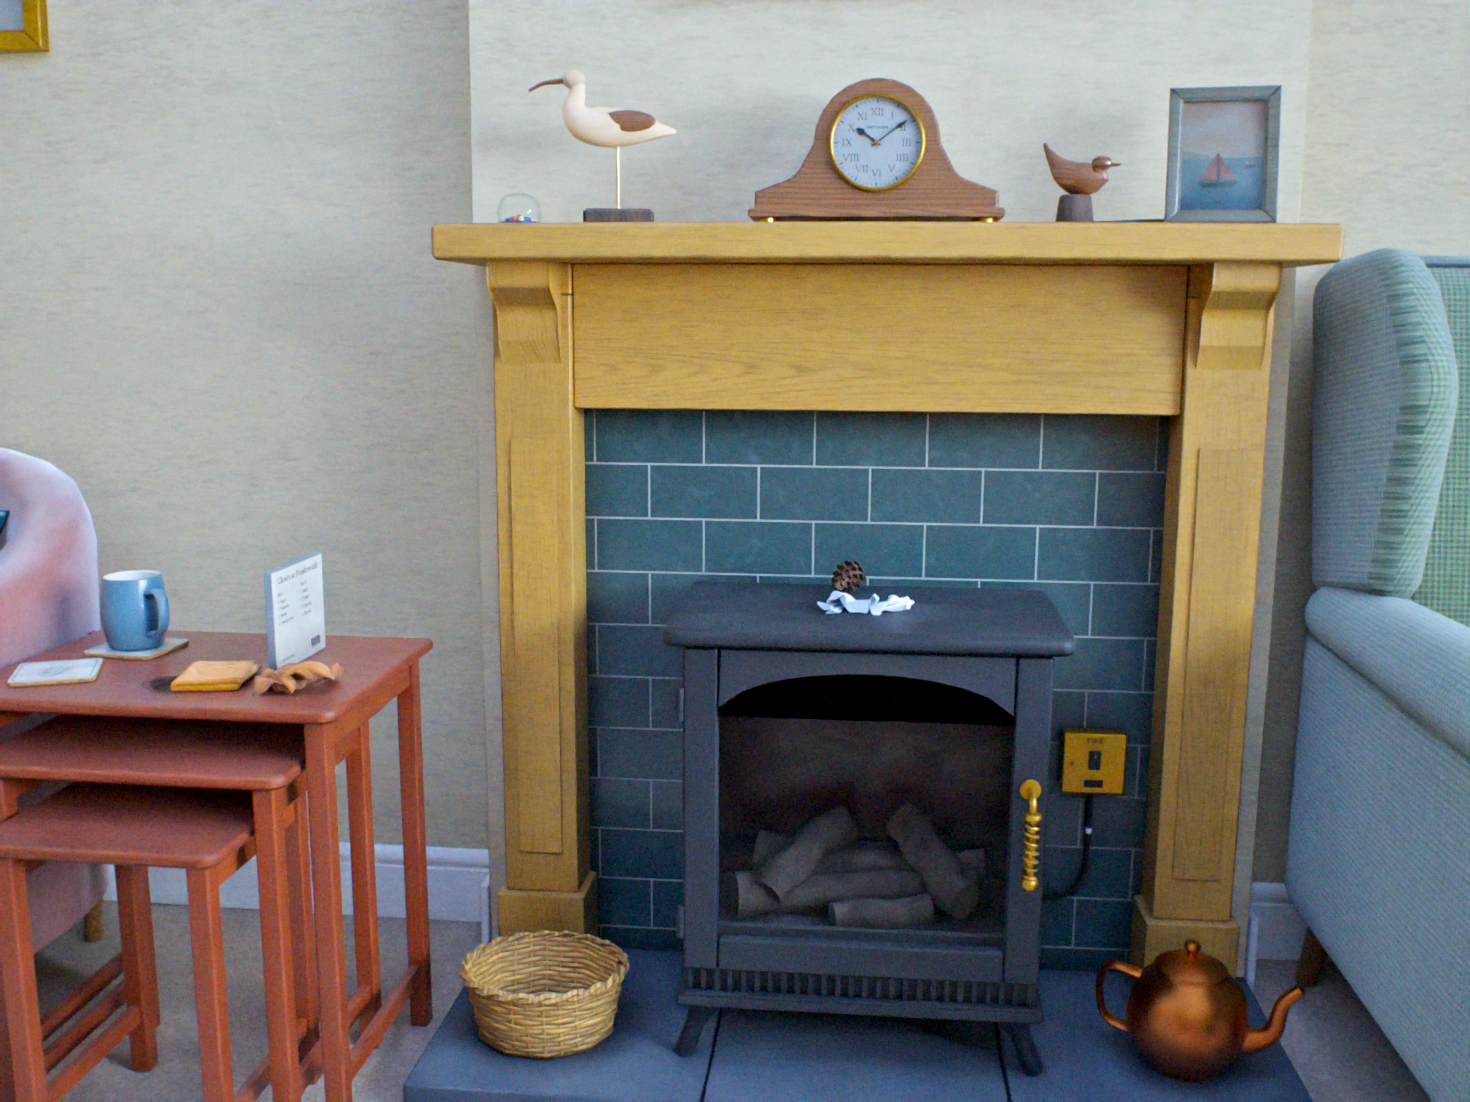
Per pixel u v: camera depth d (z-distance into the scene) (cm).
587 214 172.2
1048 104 178.0
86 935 209.4
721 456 187.4
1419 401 158.1
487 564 196.1
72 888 183.5
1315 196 188.7
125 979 171.2
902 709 157.1
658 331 178.8
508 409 181.2
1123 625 185.6
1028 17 176.4
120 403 211.7
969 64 178.2
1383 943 151.6
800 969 163.7
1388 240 188.7
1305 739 182.2
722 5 180.1
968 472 184.3
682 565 190.5
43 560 179.1
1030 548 185.2
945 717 156.8
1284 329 179.6
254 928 215.5
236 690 154.4
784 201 168.6
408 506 209.6
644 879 198.8
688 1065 169.4
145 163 205.0
